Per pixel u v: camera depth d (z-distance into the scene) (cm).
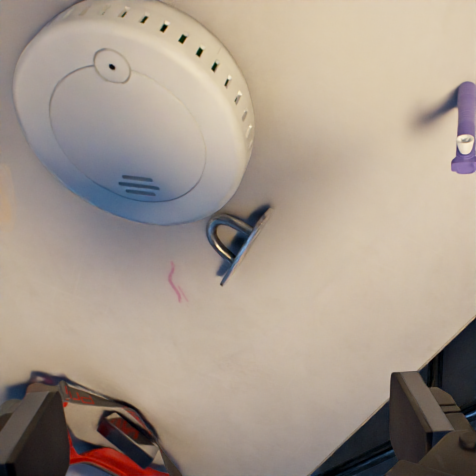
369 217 35.3
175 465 59.3
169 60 25.8
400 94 29.7
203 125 27.9
